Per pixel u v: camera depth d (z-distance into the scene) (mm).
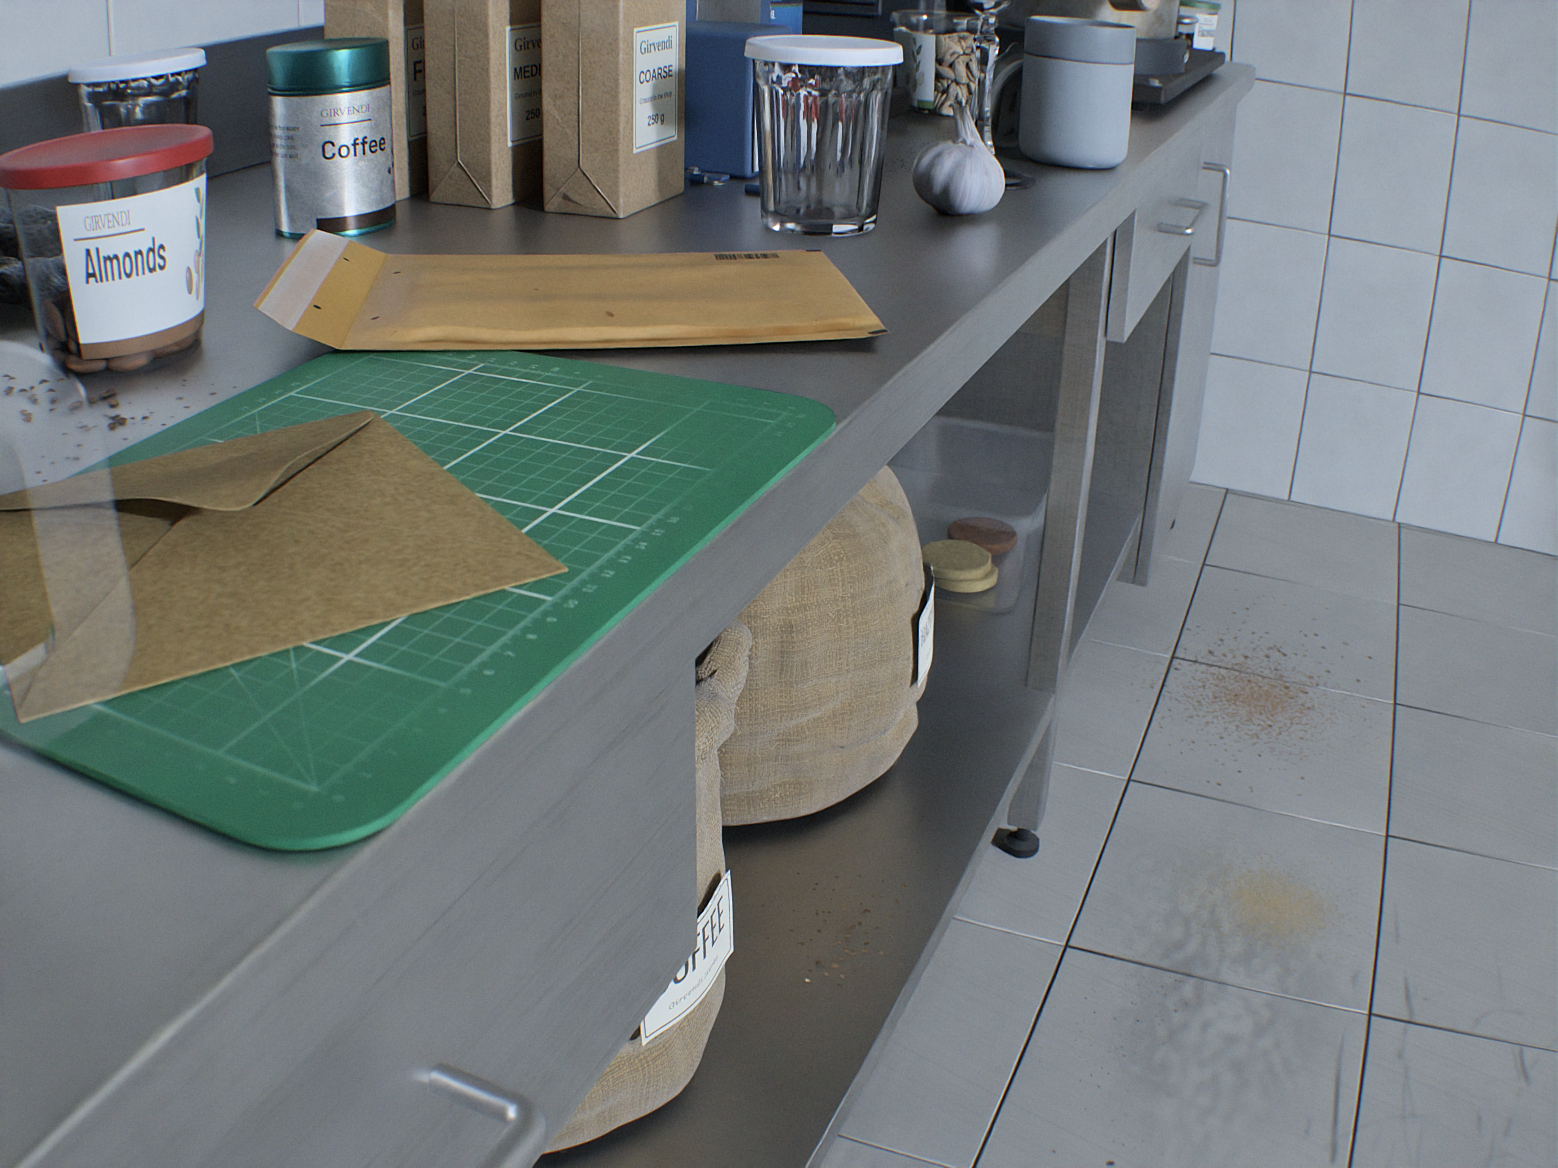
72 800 291
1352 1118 1187
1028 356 1871
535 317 596
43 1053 221
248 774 299
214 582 375
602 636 370
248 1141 296
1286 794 1675
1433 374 2307
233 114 963
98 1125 215
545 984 430
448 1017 376
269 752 308
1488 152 2115
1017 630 1586
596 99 786
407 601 372
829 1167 1155
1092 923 1459
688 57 908
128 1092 222
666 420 503
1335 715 1843
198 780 296
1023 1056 1281
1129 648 2007
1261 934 1437
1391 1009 1319
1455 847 1566
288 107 737
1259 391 2453
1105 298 1283
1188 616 2095
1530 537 2341
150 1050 227
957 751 1363
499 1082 411
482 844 328
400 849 295
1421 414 2344
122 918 257
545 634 362
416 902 305
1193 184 1651
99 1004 234
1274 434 2473
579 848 435
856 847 1223
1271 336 2404
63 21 812
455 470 458
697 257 713
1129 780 1707
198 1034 239
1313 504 2493
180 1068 235
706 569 423
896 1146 1178
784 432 495
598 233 780
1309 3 2140
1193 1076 1250
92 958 245
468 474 455
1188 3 1890
